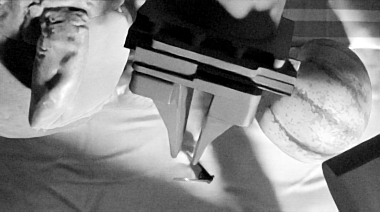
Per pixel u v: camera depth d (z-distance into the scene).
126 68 0.665
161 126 0.714
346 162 0.462
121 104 0.679
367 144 0.469
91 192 0.697
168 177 0.705
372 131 0.729
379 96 0.736
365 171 0.437
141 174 0.704
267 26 0.419
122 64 0.608
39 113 0.539
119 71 0.608
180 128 0.480
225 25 0.409
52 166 0.699
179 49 0.393
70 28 0.524
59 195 0.694
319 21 0.701
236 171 0.712
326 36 0.700
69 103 0.545
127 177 0.702
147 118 0.714
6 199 0.690
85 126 0.708
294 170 0.716
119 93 0.670
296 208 0.710
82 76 0.538
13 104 0.613
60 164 0.700
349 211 0.467
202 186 0.706
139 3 0.694
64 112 0.580
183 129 0.501
